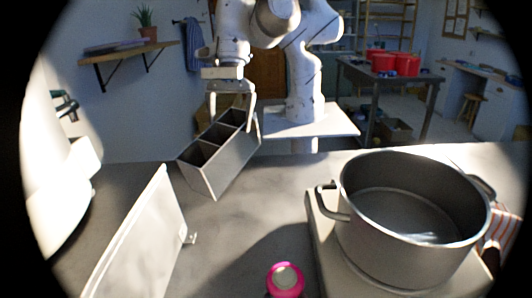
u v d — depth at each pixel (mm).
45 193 205
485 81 2776
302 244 430
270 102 4086
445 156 680
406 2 3318
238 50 515
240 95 2545
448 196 343
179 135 1696
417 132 2784
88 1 753
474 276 274
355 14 3549
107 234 253
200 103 2233
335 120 869
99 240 244
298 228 465
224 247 431
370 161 389
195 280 371
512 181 536
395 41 3975
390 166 396
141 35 1068
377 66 1841
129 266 269
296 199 541
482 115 2393
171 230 400
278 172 642
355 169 381
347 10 3691
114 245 246
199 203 543
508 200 477
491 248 373
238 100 2378
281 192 566
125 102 1051
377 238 250
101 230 258
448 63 2885
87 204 277
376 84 1760
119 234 258
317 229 381
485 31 2449
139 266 291
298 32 707
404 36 3703
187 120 1871
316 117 859
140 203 311
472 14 2772
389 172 403
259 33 519
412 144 2088
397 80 1726
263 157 717
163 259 360
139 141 1164
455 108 3080
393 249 240
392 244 238
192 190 588
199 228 474
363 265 284
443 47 3564
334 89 4079
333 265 320
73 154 278
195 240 447
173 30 1622
